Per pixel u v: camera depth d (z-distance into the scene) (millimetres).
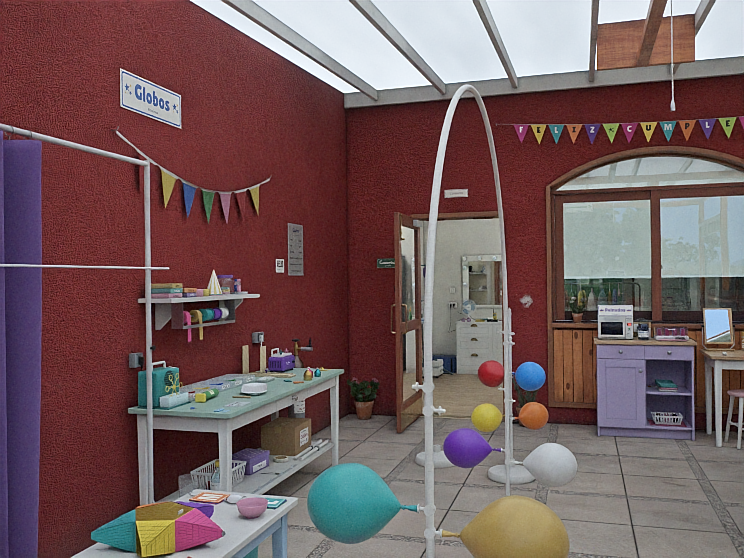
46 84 3273
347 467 1858
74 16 3460
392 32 5100
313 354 6467
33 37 3198
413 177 7220
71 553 3394
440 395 8520
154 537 2306
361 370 7391
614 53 5185
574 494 4582
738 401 6330
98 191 3618
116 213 3757
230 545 2453
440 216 7117
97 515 3580
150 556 2293
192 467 4453
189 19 4481
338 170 7191
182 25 4401
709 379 6242
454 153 7095
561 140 6789
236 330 5040
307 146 6386
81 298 3486
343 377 7264
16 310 2668
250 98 5296
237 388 4421
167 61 4237
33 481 2691
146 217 3509
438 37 5468
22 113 3130
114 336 3728
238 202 5031
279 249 5771
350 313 7425
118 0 3792
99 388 3608
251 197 5293
